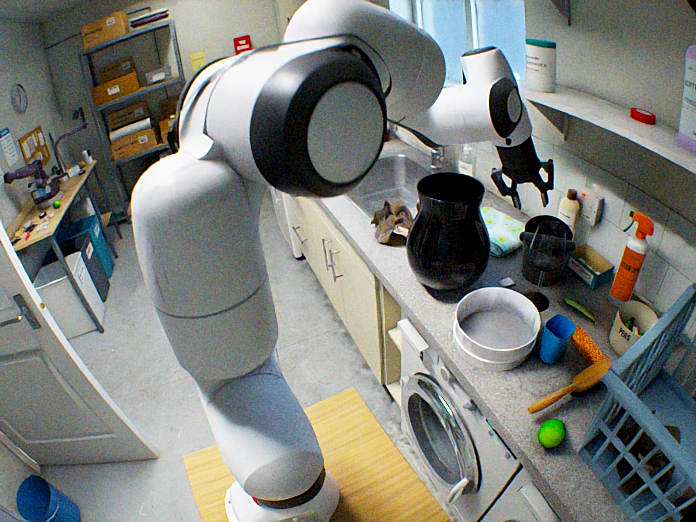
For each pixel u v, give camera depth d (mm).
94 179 3687
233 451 342
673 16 449
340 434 733
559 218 1001
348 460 680
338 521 573
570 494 488
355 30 276
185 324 286
